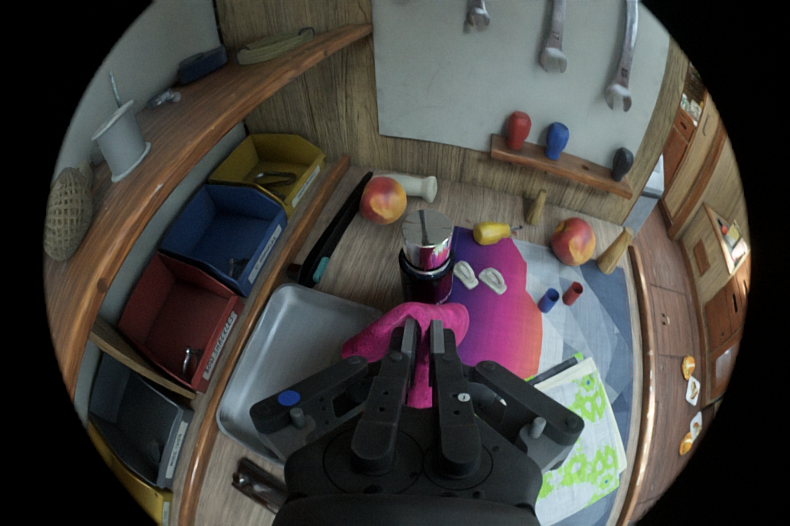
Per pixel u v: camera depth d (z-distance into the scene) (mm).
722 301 888
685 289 1311
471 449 73
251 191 431
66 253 99
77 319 72
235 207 477
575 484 228
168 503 190
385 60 370
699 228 1262
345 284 411
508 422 105
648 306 347
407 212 487
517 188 502
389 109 440
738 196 881
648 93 252
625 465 226
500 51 312
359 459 72
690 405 851
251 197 443
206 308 384
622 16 180
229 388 295
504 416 108
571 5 211
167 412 284
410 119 446
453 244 445
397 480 71
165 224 402
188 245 437
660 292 1323
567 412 89
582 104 325
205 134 148
